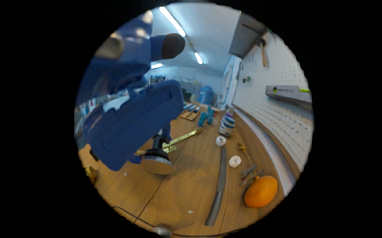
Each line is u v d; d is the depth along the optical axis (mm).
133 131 62
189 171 143
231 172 146
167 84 87
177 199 59
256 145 205
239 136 380
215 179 125
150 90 71
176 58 2600
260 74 191
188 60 2828
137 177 68
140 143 73
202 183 113
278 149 64
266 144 148
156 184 79
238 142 298
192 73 4409
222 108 1517
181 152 197
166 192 69
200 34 544
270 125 142
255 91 292
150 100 81
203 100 3988
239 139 345
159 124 101
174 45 69
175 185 95
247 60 319
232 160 176
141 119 73
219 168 163
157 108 93
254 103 307
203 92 3840
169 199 53
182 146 221
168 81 87
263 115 208
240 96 572
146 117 79
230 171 150
